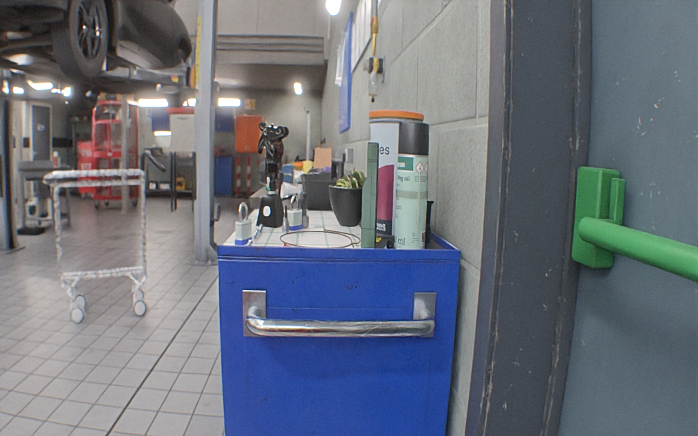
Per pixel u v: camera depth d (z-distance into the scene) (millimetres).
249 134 11085
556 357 648
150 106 10998
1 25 2667
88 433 1665
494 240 639
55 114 9829
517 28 588
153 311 3168
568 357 649
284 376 751
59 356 2278
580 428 602
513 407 663
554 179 622
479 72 727
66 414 1760
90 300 3243
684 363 401
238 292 726
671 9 416
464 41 799
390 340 762
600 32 566
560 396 657
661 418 430
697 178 391
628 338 507
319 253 731
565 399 653
